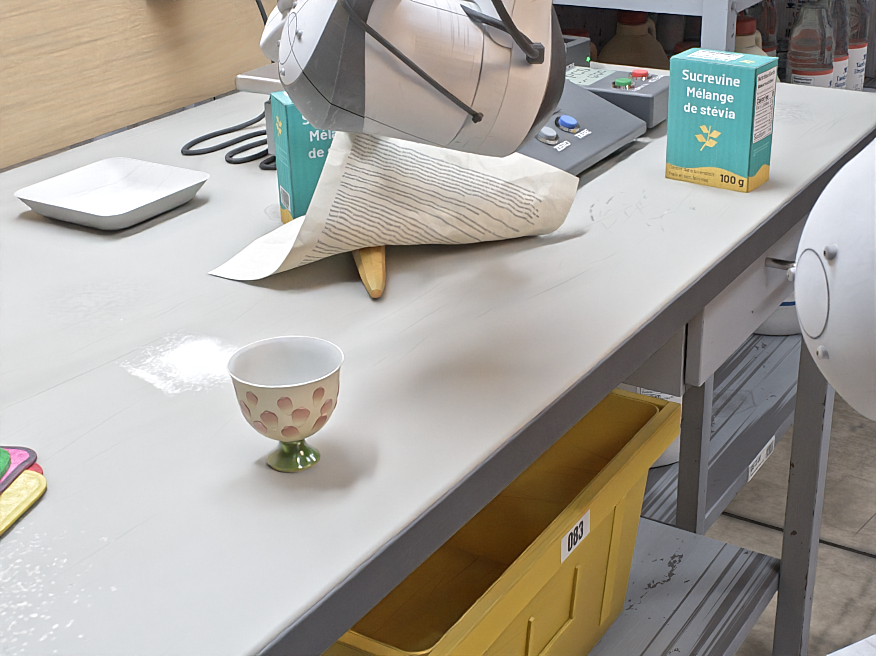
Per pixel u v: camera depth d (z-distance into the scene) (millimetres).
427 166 1104
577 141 1299
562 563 1401
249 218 1214
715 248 1107
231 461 803
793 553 1777
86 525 741
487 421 839
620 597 1704
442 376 901
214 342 964
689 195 1235
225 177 1332
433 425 837
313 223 1033
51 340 976
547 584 1439
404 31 790
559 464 1740
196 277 1083
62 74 1419
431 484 771
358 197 1057
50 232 1196
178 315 1012
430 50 797
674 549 1867
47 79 1403
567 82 1411
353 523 735
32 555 715
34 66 1385
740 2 1722
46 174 1360
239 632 648
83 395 891
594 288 1035
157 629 652
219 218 1217
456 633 1230
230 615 661
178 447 821
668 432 1616
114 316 1014
